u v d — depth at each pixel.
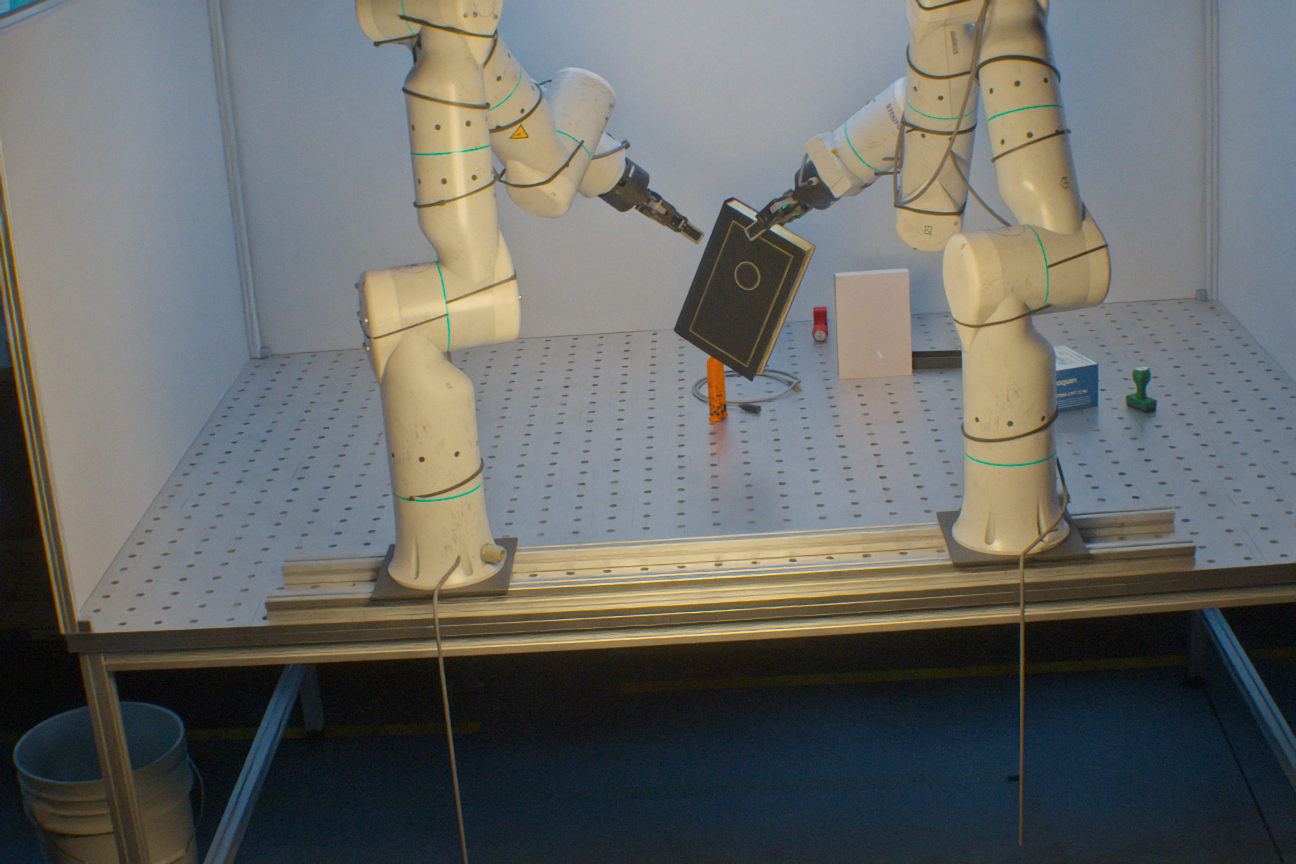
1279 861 3.390
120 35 3.087
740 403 3.426
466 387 2.619
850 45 3.701
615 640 2.666
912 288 3.845
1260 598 2.641
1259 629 4.287
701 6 3.681
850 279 3.447
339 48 3.710
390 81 3.729
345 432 3.409
